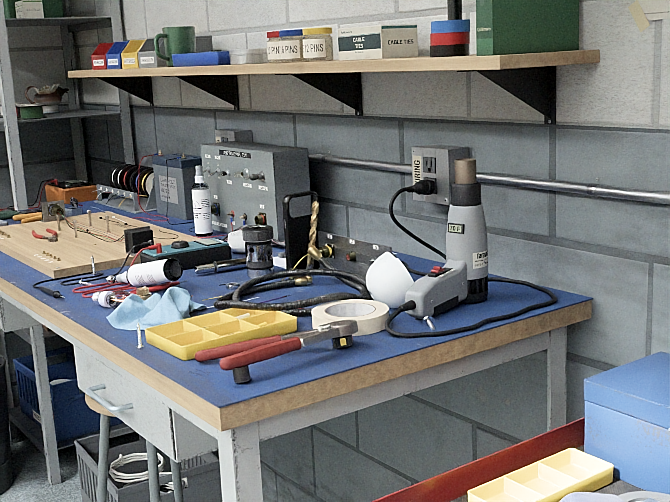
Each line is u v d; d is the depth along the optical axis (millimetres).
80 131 3326
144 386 1400
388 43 1673
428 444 1951
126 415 1509
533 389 1666
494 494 1183
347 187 2042
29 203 3267
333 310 1444
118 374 1508
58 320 1602
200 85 2314
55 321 1617
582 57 1400
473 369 1411
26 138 3251
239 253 1976
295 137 2186
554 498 1140
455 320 1415
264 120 2289
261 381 1193
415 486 1146
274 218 2014
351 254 1648
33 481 3010
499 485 1186
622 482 1209
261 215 2048
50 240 2111
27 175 3274
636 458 1186
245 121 2368
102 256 1929
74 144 3331
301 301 1436
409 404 1984
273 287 1650
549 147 1543
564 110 1501
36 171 3291
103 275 1835
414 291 1413
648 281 1423
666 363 1280
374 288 1484
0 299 2097
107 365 1523
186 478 2763
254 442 1190
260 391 1157
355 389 1239
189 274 1806
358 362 1247
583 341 1550
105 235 2163
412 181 1852
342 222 2080
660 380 1218
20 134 3238
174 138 2729
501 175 1620
